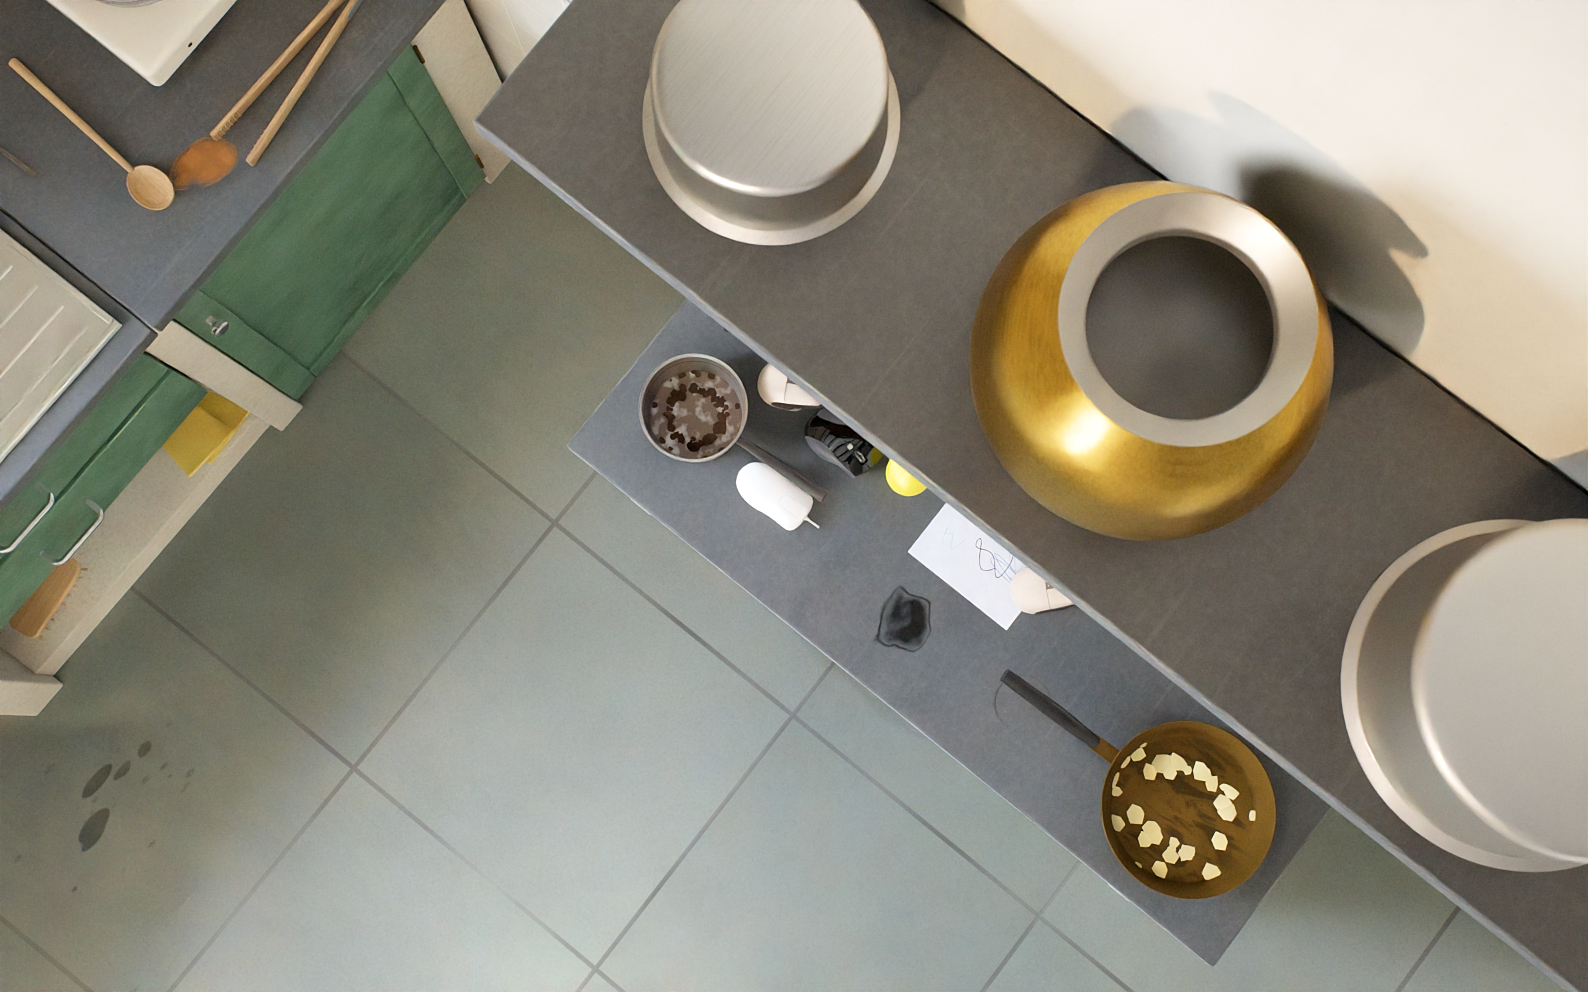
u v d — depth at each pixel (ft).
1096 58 5.245
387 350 12.146
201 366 10.326
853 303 5.559
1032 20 5.324
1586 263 4.389
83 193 9.307
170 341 9.789
